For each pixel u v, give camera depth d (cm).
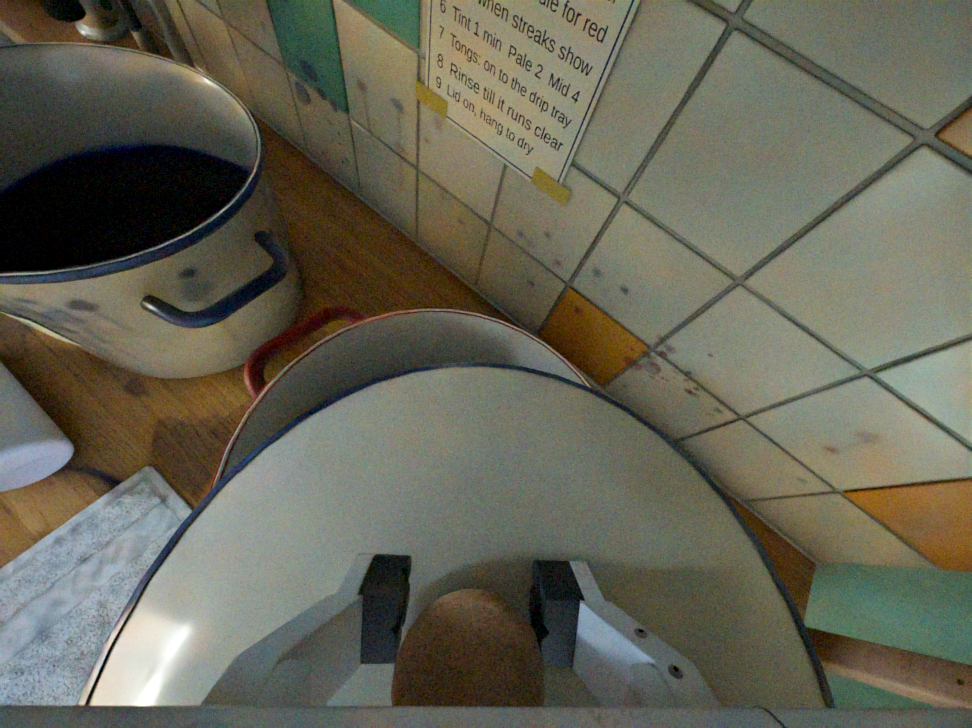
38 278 19.0
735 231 23.0
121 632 10.8
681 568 11.7
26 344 32.3
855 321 22.1
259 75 44.1
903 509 28.7
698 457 40.4
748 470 36.8
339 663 7.6
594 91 22.5
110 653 10.6
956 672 29.7
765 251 22.7
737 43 17.5
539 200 30.7
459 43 25.8
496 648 7.7
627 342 35.4
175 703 9.5
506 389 15.9
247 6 37.3
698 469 14.6
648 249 27.5
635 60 20.4
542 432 14.3
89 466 29.5
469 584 10.7
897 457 26.2
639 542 12.0
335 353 21.8
